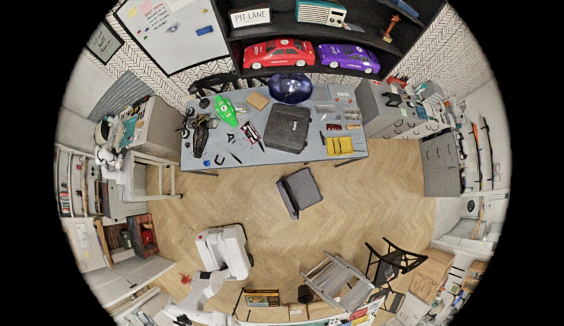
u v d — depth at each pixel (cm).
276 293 135.4
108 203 77.0
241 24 43.7
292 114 86.4
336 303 88.5
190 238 157.5
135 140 81.9
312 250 157.7
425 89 90.6
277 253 157.2
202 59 75.4
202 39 58.2
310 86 91.3
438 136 128.9
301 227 162.0
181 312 39.3
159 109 102.9
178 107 128.7
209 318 42.6
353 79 113.4
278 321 137.1
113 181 93.6
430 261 111.9
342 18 39.6
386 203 165.1
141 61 50.1
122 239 96.5
